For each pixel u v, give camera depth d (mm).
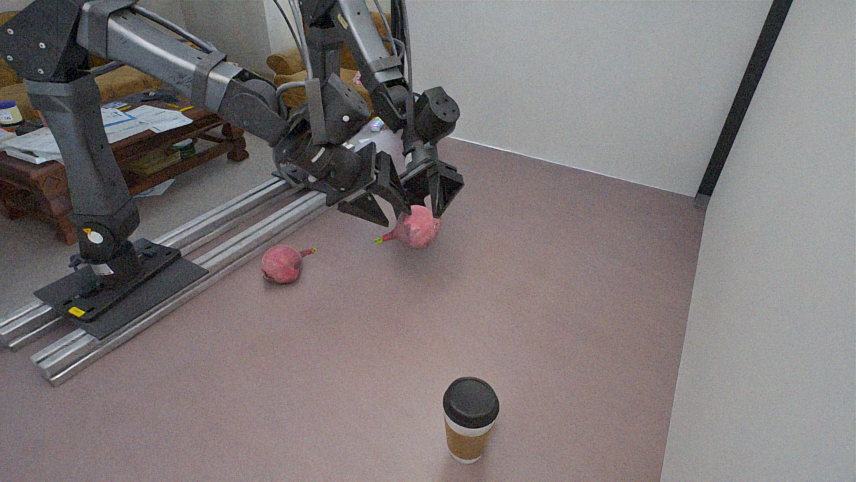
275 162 642
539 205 1124
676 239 1017
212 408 639
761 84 923
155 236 2532
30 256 2359
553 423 634
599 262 940
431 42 1348
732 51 1000
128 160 2576
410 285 866
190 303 811
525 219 1069
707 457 408
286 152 630
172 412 633
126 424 616
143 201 2835
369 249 957
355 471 572
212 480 558
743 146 870
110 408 635
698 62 1040
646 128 1161
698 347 624
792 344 307
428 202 1122
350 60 4022
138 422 619
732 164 938
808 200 379
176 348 726
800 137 475
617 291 867
